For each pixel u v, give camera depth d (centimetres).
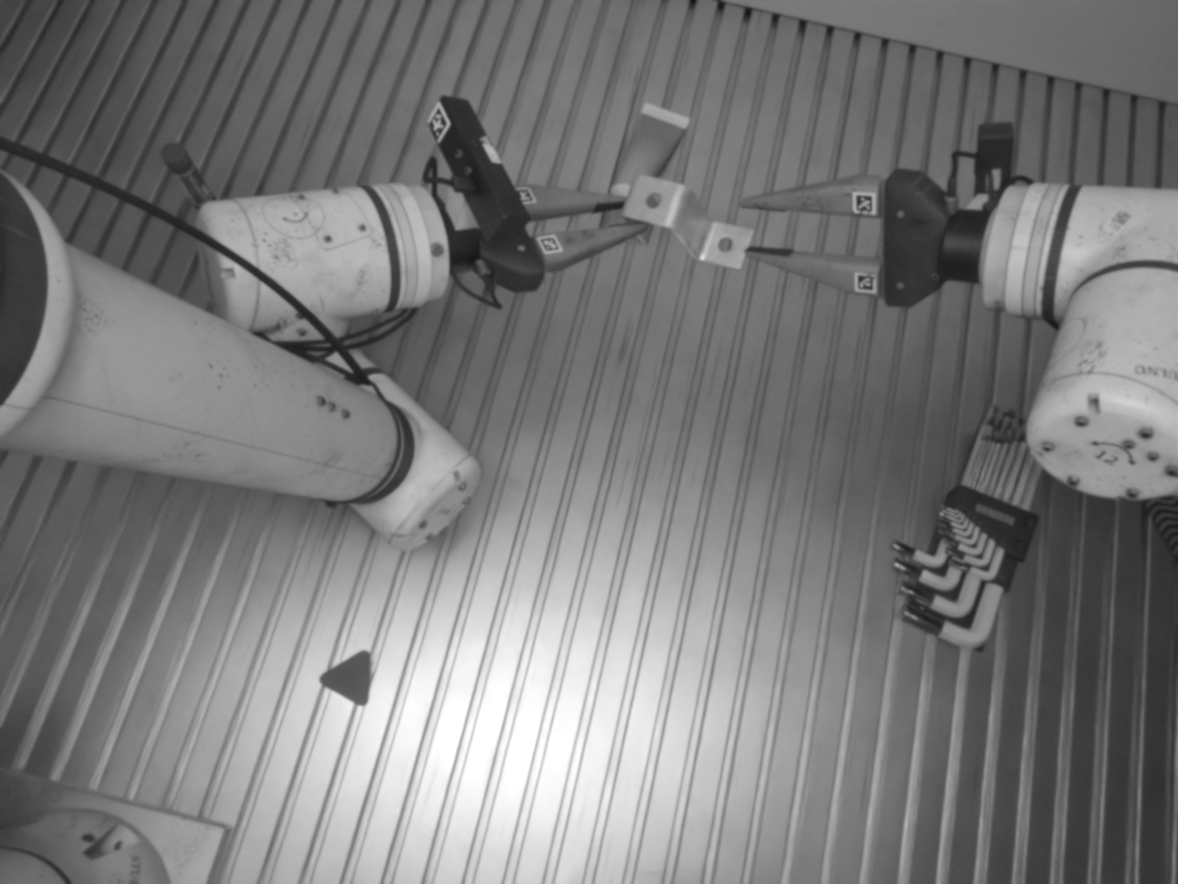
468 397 97.6
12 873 64.8
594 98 110.5
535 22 113.7
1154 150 112.4
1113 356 54.5
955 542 92.1
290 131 106.8
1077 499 98.8
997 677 92.0
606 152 108.2
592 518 94.6
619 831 84.8
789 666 90.4
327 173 105.4
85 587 89.3
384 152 106.6
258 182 104.5
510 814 84.8
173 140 105.6
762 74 114.4
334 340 59.1
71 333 31.1
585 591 91.7
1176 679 92.3
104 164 104.7
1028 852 86.1
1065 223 63.4
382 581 90.9
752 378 100.0
